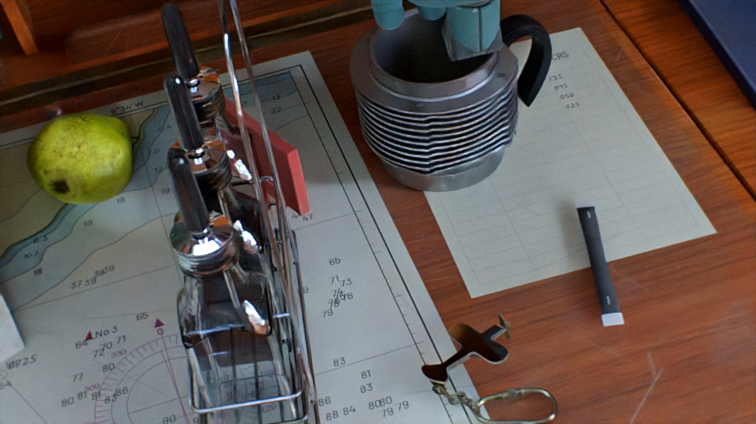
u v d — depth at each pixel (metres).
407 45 0.853
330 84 0.947
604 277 0.782
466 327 0.765
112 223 0.866
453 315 0.784
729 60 0.907
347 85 0.945
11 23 0.968
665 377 0.738
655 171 0.854
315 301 0.801
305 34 0.991
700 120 0.885
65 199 0.842
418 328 0.779
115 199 0.882
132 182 0.892
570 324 0.771
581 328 0.768
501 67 0.806
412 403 0.741
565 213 0.834
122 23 0.978
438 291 0.798
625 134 0.881
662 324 0.765
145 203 0.877
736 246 0.802
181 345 0.786
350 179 0.875
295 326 0.682
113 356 0.785
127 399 0.761
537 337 0.766
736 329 0.757
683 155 0.862
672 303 0.775
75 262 0.844
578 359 0.752
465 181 0.851
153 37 0.995
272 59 0.974
